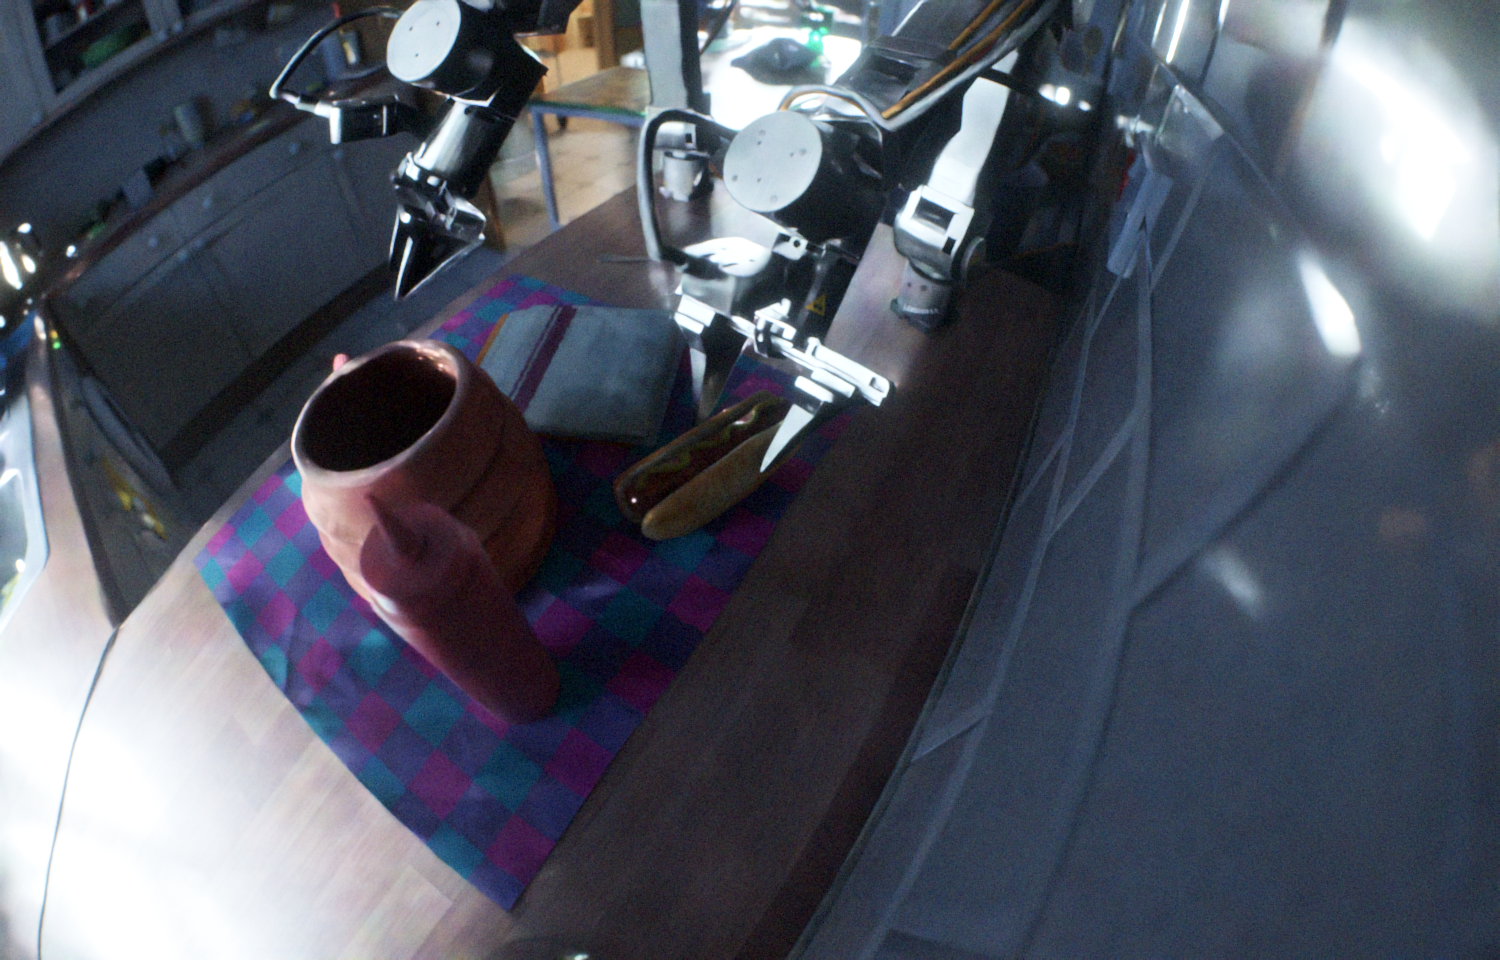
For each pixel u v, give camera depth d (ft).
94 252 3.073
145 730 0.975
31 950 0.448
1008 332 1.865
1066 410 1.182
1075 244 2.330
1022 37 0.747
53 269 3.059
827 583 1.303
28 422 1.658
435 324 1.841
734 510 1.409
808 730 1.111
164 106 3.773
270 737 1.027
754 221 2.234
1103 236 1.534
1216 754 0.231
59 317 3.002
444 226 1.098
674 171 2.239
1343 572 0.182
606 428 1.496
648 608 1.258
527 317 1.788
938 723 0.989
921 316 1.796
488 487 1.048
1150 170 0.890
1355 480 0.190
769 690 1.160
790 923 0.892
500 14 0.895
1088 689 0.457
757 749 1.089
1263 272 0.361
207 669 1.099
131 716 0.987
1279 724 0.189
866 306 1.903
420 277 1.248
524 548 1.165
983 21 0.838
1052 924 0.285
